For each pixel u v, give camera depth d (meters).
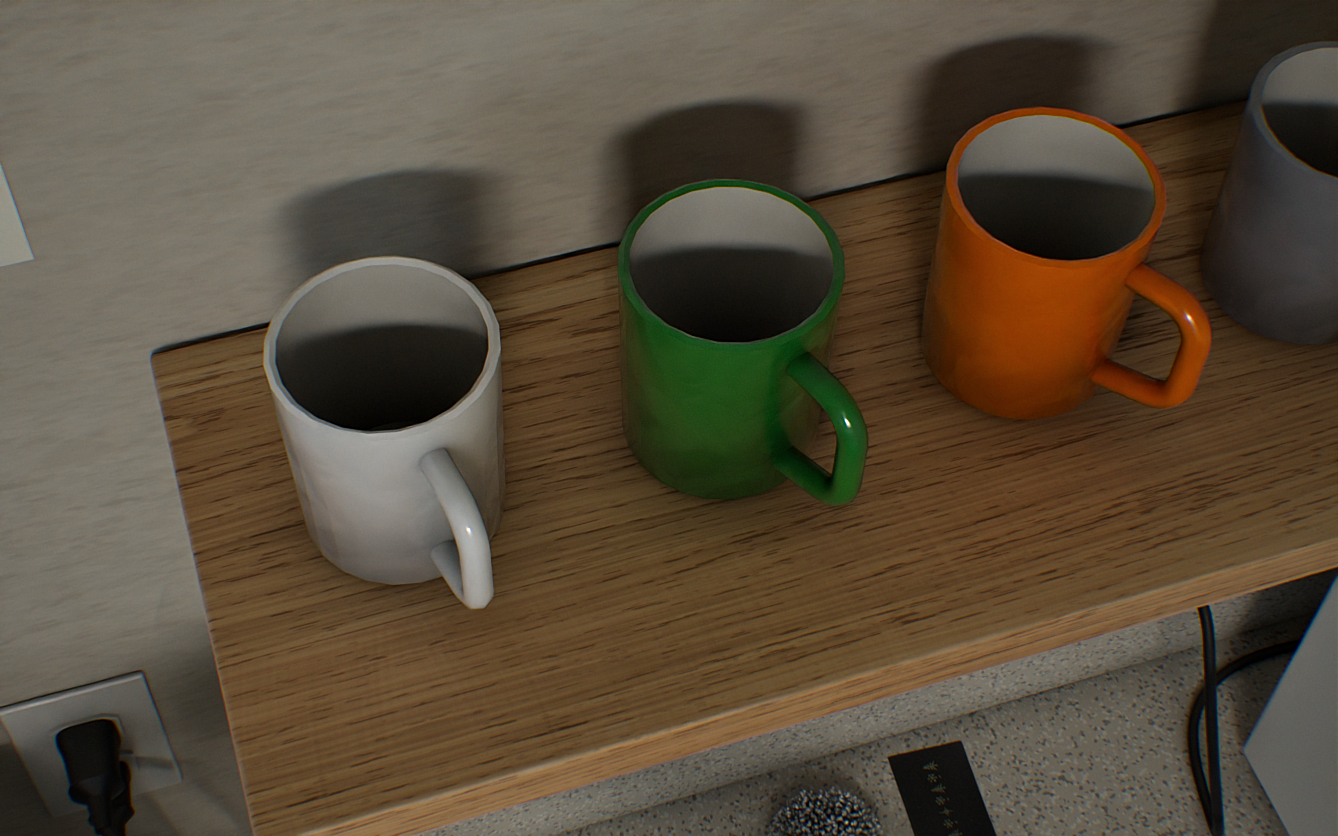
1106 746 1.262
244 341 0.793
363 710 0.696
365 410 0.752
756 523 0.746
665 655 0.712
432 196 0.777
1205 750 1.262
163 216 0.739
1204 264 0.816
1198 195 0.853
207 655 0.977
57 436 0.816
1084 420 0.779
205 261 0.765
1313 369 0.797
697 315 0.773
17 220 0.717
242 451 0.761
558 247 0.824
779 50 0.776
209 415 0.771
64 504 0.851
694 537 0.742
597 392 0.782
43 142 0.694
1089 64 0.842
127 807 1.000
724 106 0.790
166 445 0.842
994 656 0.731
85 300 0.760
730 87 0.783
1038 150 0.760
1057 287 0.708
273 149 0.731
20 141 0.690
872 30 0.784
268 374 0.663
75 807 1.039
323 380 0.722
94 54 0.671
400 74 0.722
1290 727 1.176
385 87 0.725
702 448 0.723
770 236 0.734
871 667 0.711
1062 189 0.773
